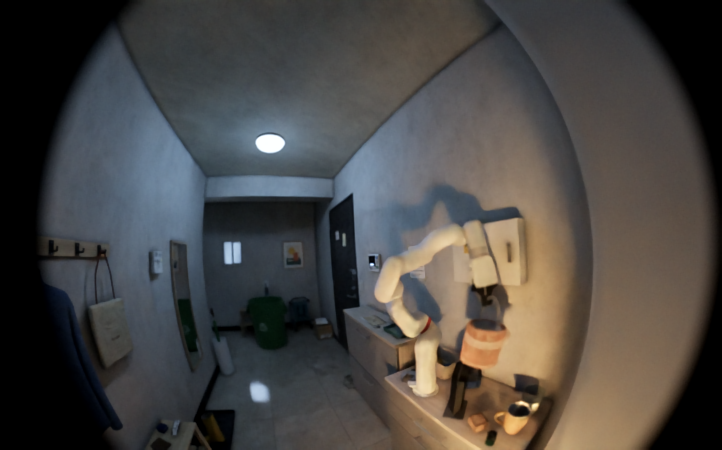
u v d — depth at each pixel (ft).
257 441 2.612
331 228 9.733
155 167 2.574
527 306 2.023
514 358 2.056
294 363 7.167
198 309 5.013
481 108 2.471
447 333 3.304
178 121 2.827
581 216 1.419
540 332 1.791
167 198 3.347
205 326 5.302
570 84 0.179
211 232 9.797
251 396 4.388
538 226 1.937
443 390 2.333
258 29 1.624
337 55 2.615
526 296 2.054
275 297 10.117
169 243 3.527
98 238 0.991
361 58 2.757
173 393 2.027
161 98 1.900
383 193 5.275
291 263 12.377
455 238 2.154
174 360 2.638
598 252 0.189
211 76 2.145
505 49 1.767
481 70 2.272
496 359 1.655
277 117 4.173
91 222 0.830
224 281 9.973
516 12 0.198
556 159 1.620
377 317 4.938
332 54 2.572
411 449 2.153
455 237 2.150
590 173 0.193
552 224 1.763
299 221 12.928
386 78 3.362
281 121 4.385
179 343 3.153
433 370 2.336
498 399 1.798
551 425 1.195
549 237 1.804
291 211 12.700
